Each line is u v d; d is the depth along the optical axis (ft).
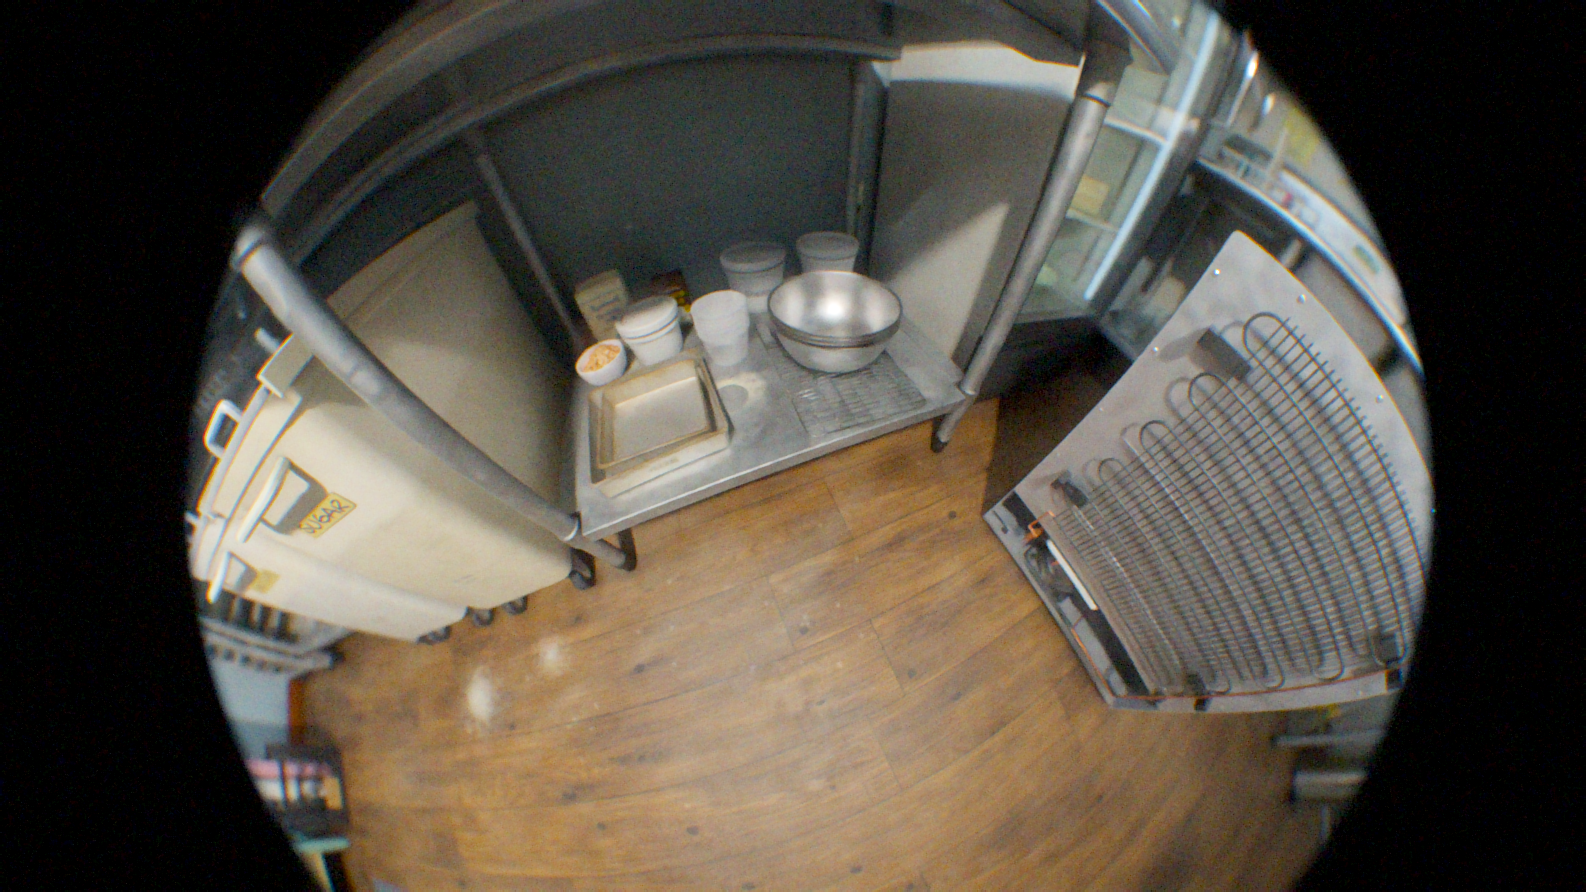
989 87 0.948
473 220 1.102
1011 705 1.723
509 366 1.578
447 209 1.046
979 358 1.786
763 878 1.214
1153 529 1.070
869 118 1.793
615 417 1.918
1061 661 1.833
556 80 0.625
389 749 1.113
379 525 0.683
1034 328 2.092
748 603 2.127
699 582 2.193
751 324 2.415
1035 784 1.422
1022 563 2.160
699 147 1.668
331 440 0.394
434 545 0.950
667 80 1.138
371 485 0.573
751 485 2.580
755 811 1.452
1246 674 0.614
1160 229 2.022
